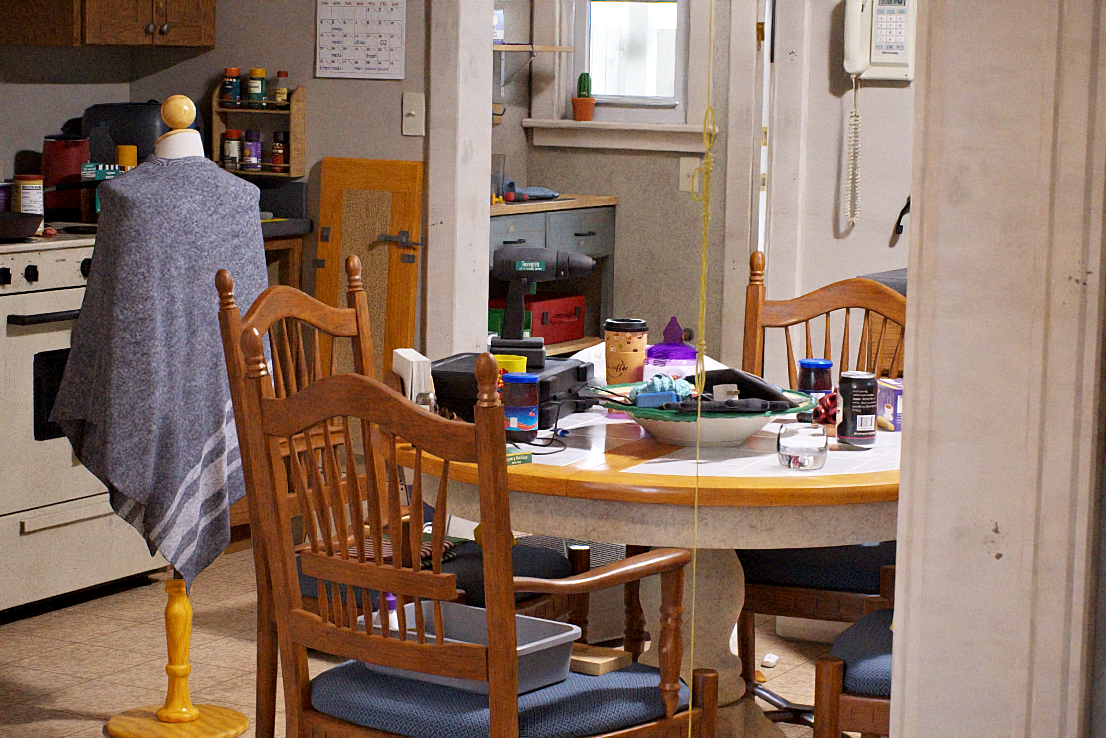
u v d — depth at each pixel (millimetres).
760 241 8447
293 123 6969
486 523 3398
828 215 6296
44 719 5290
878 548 4743
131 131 6881
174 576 5192
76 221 6749
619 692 3661
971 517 2367
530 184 8828
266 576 4498
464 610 3826
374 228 6890
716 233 8504
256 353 3582
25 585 6069
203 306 5032
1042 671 2335
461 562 4524
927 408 2374
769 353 6397
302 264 7070
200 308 5029
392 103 6876
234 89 7068
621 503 3894
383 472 4839
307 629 3629
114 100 7245
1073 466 2302
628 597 4782
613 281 8682
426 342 6876
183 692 5211
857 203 6256
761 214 8437
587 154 8709
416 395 4125
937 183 2347
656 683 3719
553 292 8705
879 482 3860
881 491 3854
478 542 4600
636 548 4766
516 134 8746
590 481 3827
